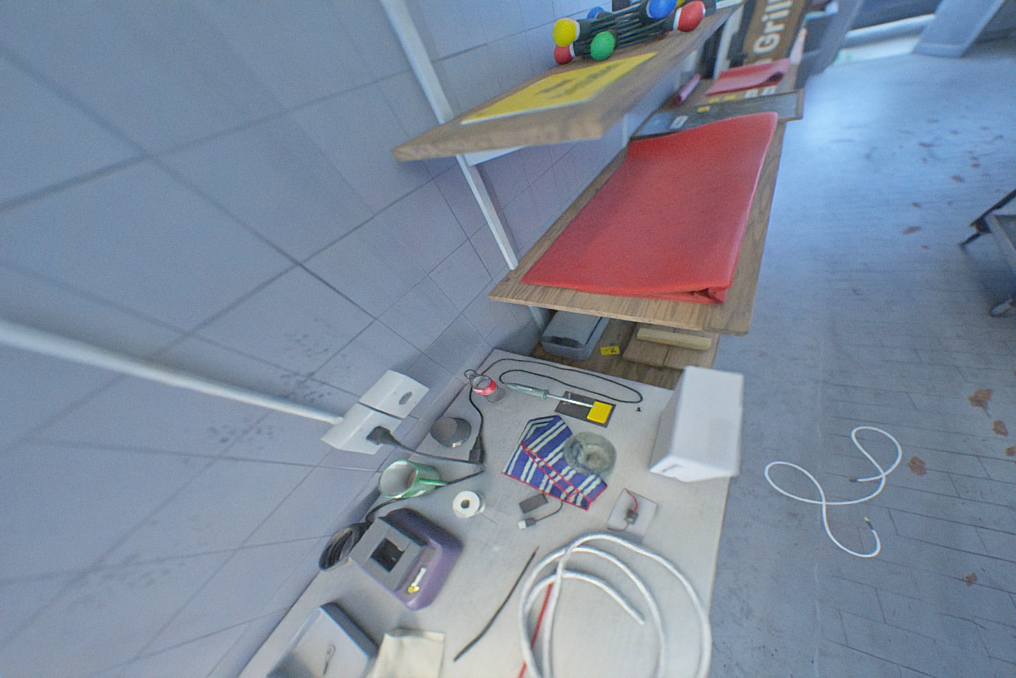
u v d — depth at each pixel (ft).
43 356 0.802
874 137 8.770
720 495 1.611
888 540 3.110
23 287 0.748
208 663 1.435
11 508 0.833
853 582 2.966
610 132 3.610
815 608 2.907
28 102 0.685
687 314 1.838
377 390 1.727
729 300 1.839
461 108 1.691
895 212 6.425
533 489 1.844
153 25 0.790
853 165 8.012
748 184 2.357
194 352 1.054
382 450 1.988
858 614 2.823
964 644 2.583
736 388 1.167
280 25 0.988
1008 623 2.606
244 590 1.476
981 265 5.075
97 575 1.019
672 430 1.171
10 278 0.731
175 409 1.058
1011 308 4.201
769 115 2.934
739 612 3.000
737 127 3.030
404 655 1.431
